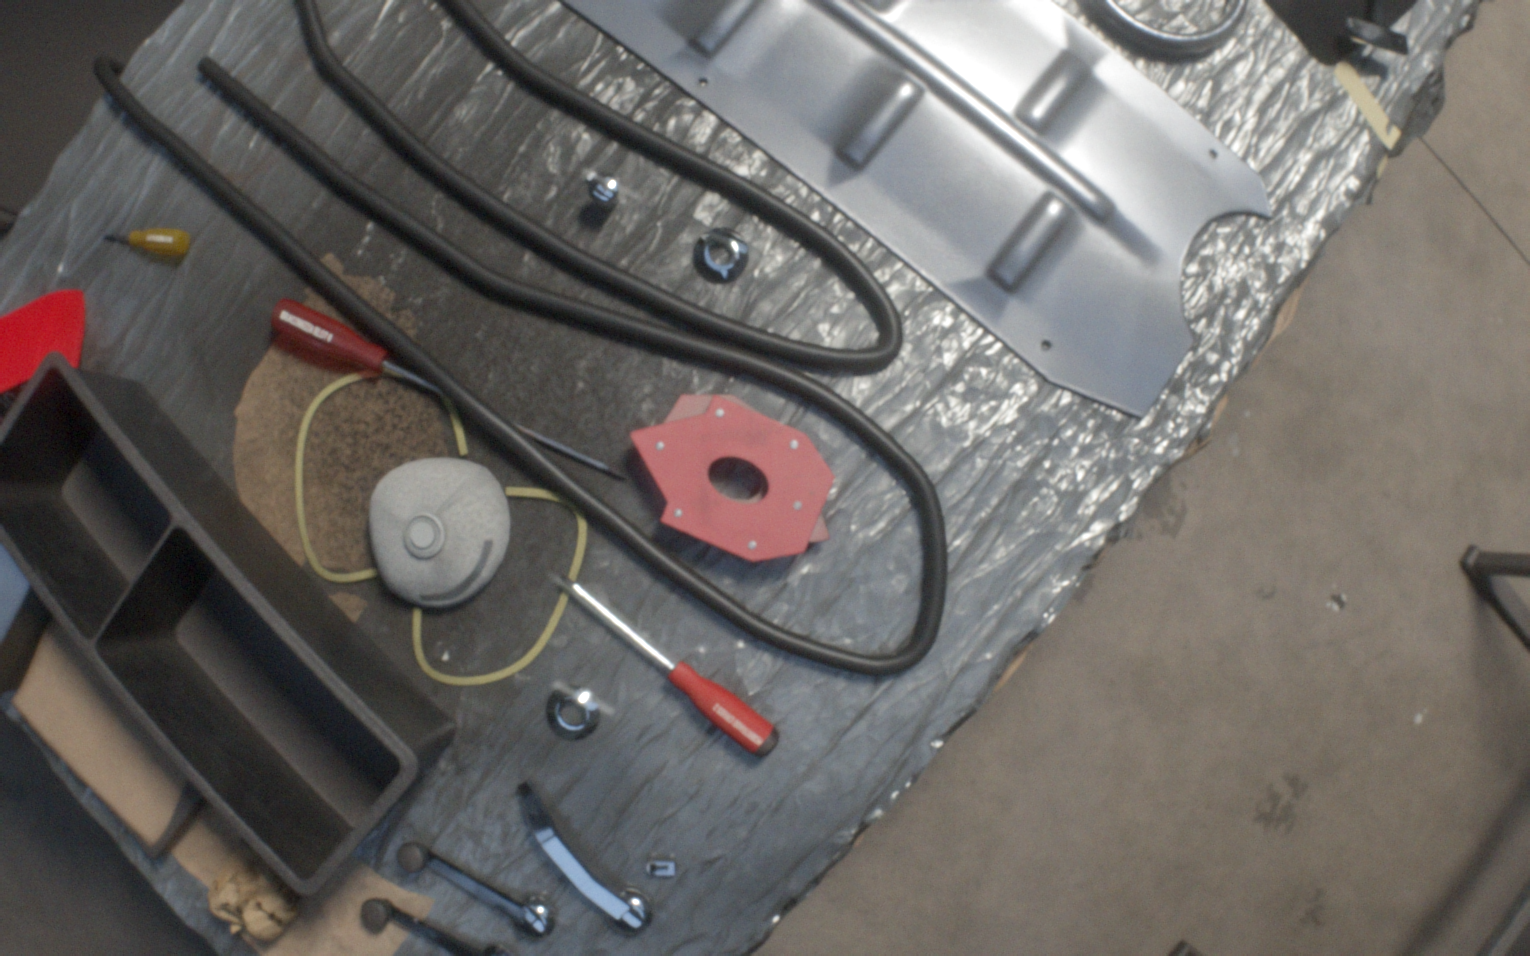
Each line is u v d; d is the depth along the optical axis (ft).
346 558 2.825
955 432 2.867
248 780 2.516
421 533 2.641
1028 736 5.427
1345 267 5.591
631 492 2.846
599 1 2.905
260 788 2.534
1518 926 3.835
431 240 2.822
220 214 2.877
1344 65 2.947
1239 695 5.451
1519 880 5.398
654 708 2.817
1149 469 2.867
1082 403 2.876
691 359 2.867
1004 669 2.842
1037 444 2.868
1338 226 3.025
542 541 2.836
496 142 2.894
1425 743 5.445
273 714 2.783
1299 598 5.484
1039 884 5.382
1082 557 2.851
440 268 2.872
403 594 2.739
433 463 2.755
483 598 2.825
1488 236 5.622
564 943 2.776
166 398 2.844
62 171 2.878
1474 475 5.537
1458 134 5.656
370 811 2.339
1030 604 2.844
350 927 2.769
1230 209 2.888
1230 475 5.515
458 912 2.777
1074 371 2.863
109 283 2.861
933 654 2.835
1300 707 5.450
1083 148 2.868
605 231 2.883
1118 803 5.411
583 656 2.824
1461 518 5.521
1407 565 5.501
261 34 2.909
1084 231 2.851
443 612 2.821
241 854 2.763
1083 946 5.364
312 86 2.900
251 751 2.651
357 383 2.852
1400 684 5.463
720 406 2.746
